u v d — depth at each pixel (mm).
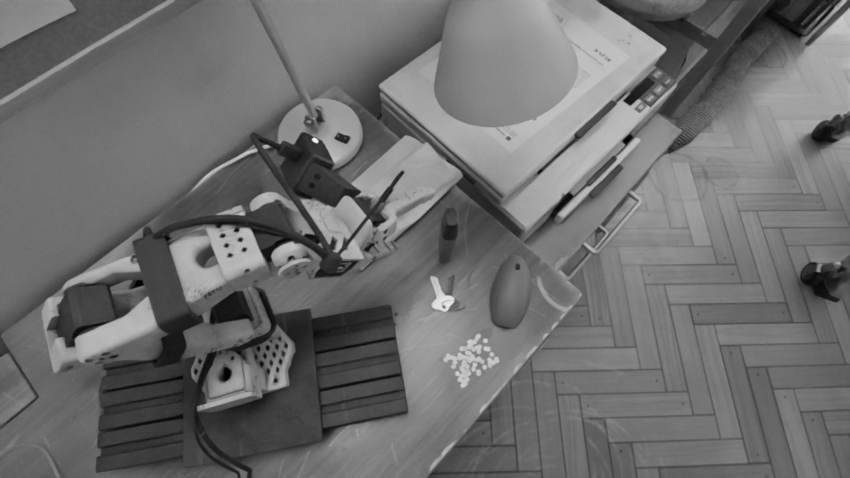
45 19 369
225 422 470
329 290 577
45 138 449
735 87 1634
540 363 1268
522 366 549
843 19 1850
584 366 1268
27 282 548
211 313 419
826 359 1290
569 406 1225
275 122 695
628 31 762
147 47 466
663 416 1220
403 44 809
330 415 482
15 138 427
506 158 655
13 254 508
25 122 424
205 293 298
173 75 510
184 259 303
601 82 716
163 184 609
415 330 560
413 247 604
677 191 1499
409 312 569
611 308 1336
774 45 1777
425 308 571
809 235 1447
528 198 675
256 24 548
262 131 687
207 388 419
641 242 1422
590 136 723
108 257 587
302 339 506
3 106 385
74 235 555
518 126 677
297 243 318
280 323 513
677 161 1546
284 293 574
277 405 478
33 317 554
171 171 605
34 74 392
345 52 706
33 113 424
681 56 1403
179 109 547
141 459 460
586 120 687
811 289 1374
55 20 376
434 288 578
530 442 1187
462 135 669
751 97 1667
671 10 988
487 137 669
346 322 521
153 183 595
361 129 659
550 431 1199
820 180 1532
